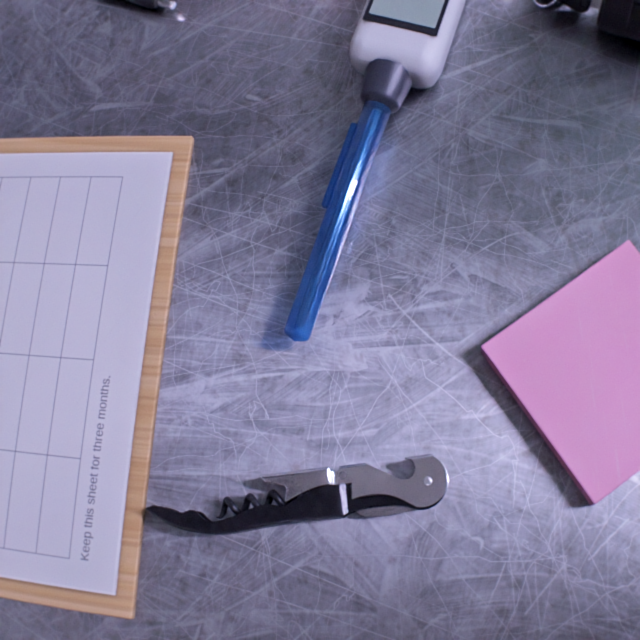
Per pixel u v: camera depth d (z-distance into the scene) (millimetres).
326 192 403
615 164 389
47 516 377
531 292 380
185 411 386
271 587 363
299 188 405
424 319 383
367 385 379
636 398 353
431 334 381
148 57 434
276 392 383
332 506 357
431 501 352
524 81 405
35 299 403
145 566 372
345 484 360
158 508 366
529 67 407
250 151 413
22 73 443
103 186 413
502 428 367
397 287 388
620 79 399
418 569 357
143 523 375
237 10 434
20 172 421
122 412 384
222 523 361
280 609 360
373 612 355
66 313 399
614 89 399
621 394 354
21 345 398
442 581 355
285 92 419
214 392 387
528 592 349
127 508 375
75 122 430
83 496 377
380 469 370
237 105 420
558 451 352
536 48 409
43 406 389
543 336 364
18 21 452
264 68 424
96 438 383
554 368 360
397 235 394
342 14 426
